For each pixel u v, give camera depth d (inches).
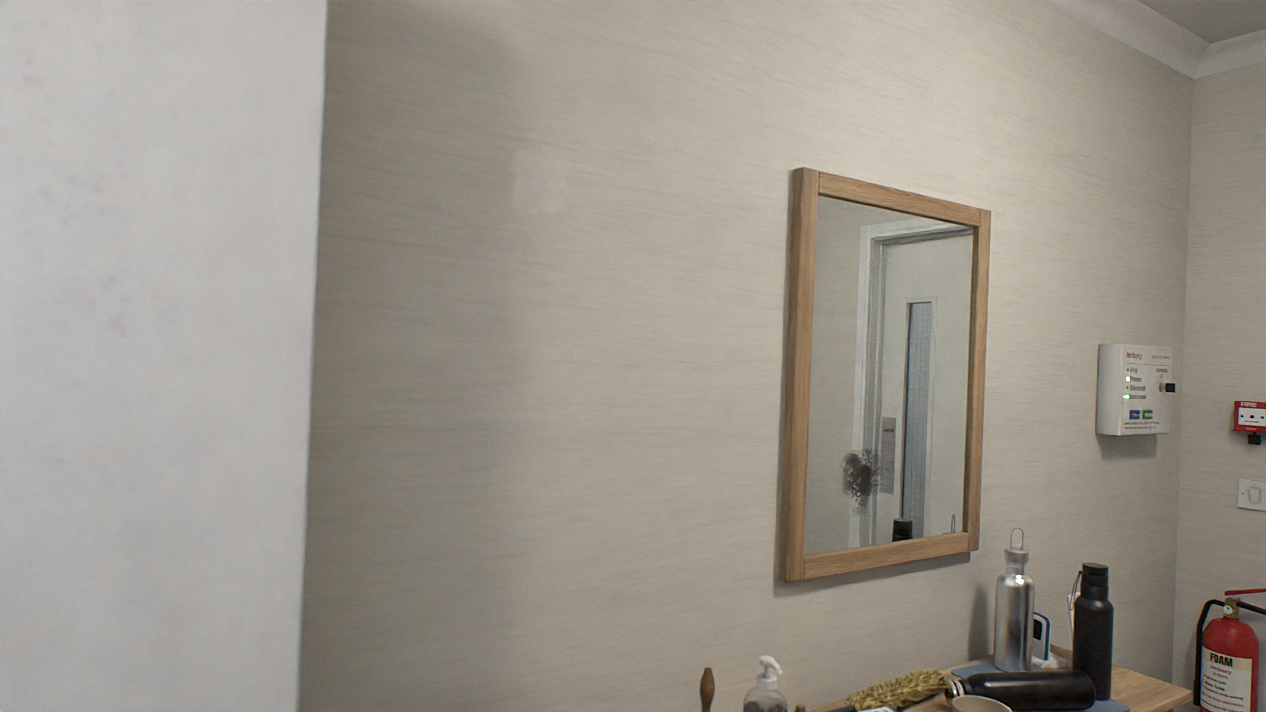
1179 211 95.03
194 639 31.04
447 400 44.78
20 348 28.72
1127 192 87.89
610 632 51.11
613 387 50.92
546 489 48.36
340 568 41.69
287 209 32.22
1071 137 81.20
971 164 71.80
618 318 51.05
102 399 29.74
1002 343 74.99
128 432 30.08
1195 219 95.67
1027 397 77.50
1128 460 89.04
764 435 58.28
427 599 44.33
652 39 52.15
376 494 42.67
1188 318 95.91
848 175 62.81
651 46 52.12
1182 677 95.04
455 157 44.81
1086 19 82.08
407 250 43.38
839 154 62.20
